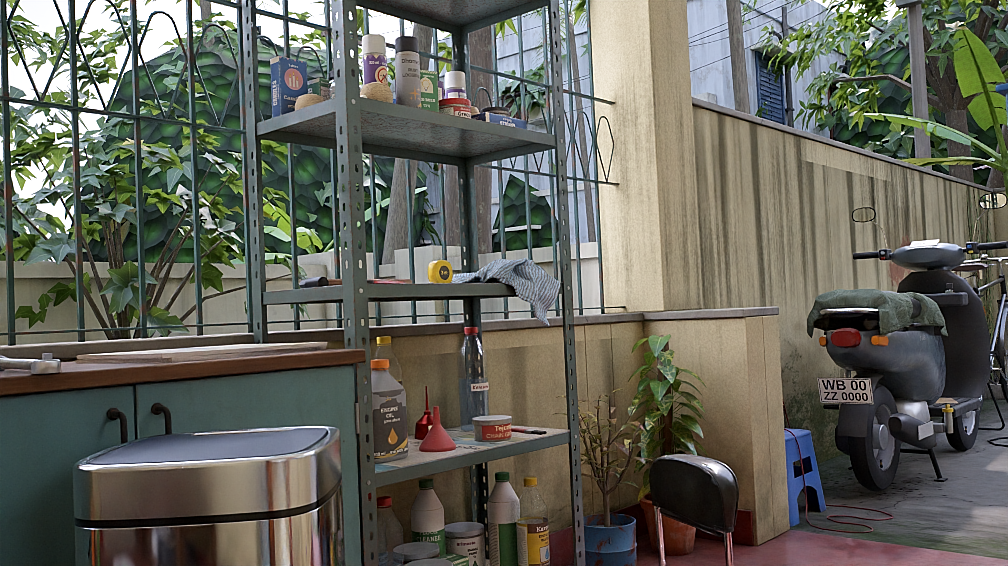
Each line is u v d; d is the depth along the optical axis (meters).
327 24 2.240
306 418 1.527
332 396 1.571
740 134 3.788
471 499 2.410
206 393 1.389
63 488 1.220
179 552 0.983
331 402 1.568
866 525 3.022
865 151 4.899
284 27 2.147
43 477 1.202
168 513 0.985
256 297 1.922
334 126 1.987
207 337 1.856
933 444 3.470
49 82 1.724
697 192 3.479
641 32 3.114
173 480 0.986
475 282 2.077
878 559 2.642
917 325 3.504
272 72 1.969
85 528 0.993
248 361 1.430
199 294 1.935
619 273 3.184
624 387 3.024
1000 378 5.623
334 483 1.131
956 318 4.108
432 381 2.350
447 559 2.018
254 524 0.992
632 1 3.139
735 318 2.890
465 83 2.462
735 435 2.893
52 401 1.216
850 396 3.274
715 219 3.578
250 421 1.445
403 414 1.876
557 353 2.758
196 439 1.188
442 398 2.374
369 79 2.011
